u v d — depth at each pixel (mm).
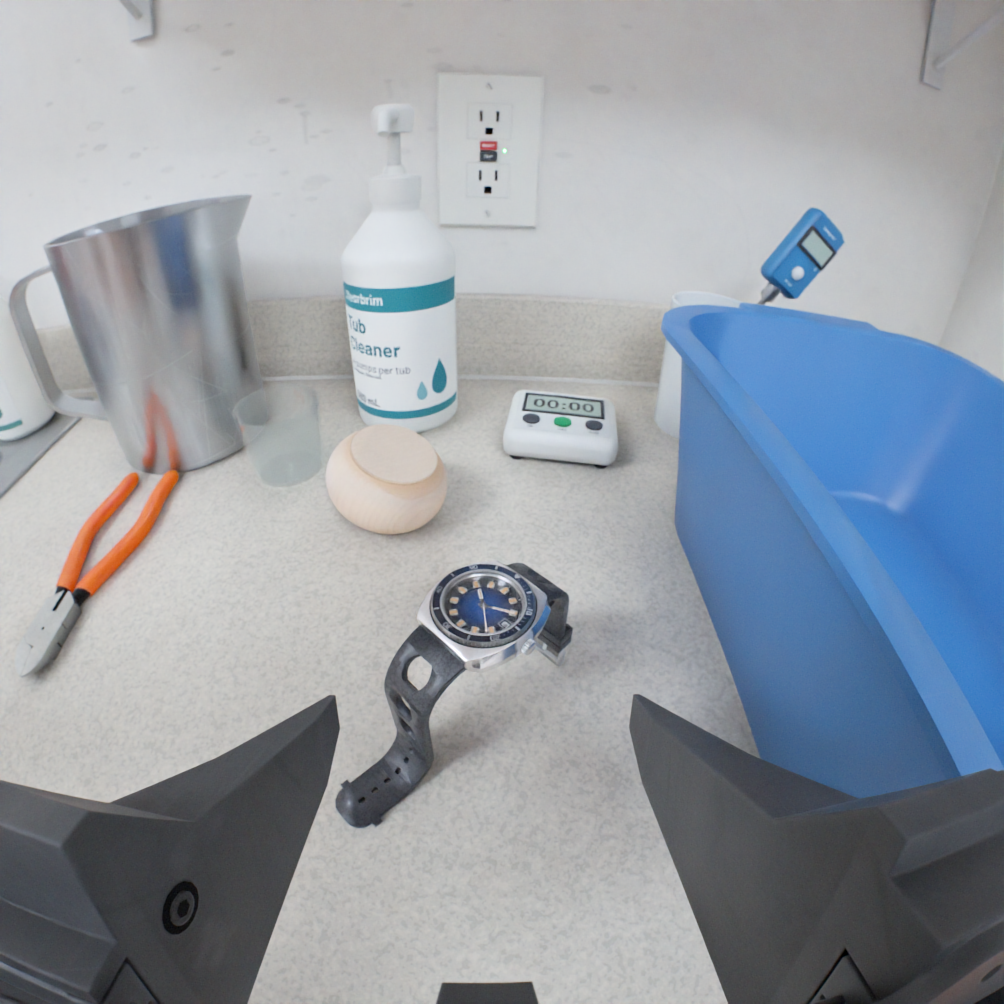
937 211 343
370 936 138
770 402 296
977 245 352
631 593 267
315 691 216
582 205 377
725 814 73
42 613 221
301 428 390
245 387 348
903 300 406
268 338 435
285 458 357
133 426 306
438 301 326
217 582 262
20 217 342
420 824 172
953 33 234
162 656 221
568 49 296
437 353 349
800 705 153
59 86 272
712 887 73
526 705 215
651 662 233
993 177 309
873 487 326
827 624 136
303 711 103
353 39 288
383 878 155
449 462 357
